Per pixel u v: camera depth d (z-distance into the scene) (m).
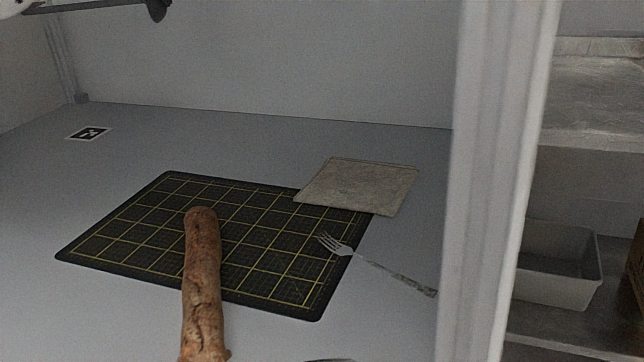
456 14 0.992
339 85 1.150
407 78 1.089
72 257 0.761
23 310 0.666
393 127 1.139
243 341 0.598
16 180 1.009
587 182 1.844
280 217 0.828
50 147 1.148
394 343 0.582
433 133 1.098
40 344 0.610
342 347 0.581
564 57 1.580
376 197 0.852
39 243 0.805
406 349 0.573
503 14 0.199
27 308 0.669
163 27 1.229
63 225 0.849
